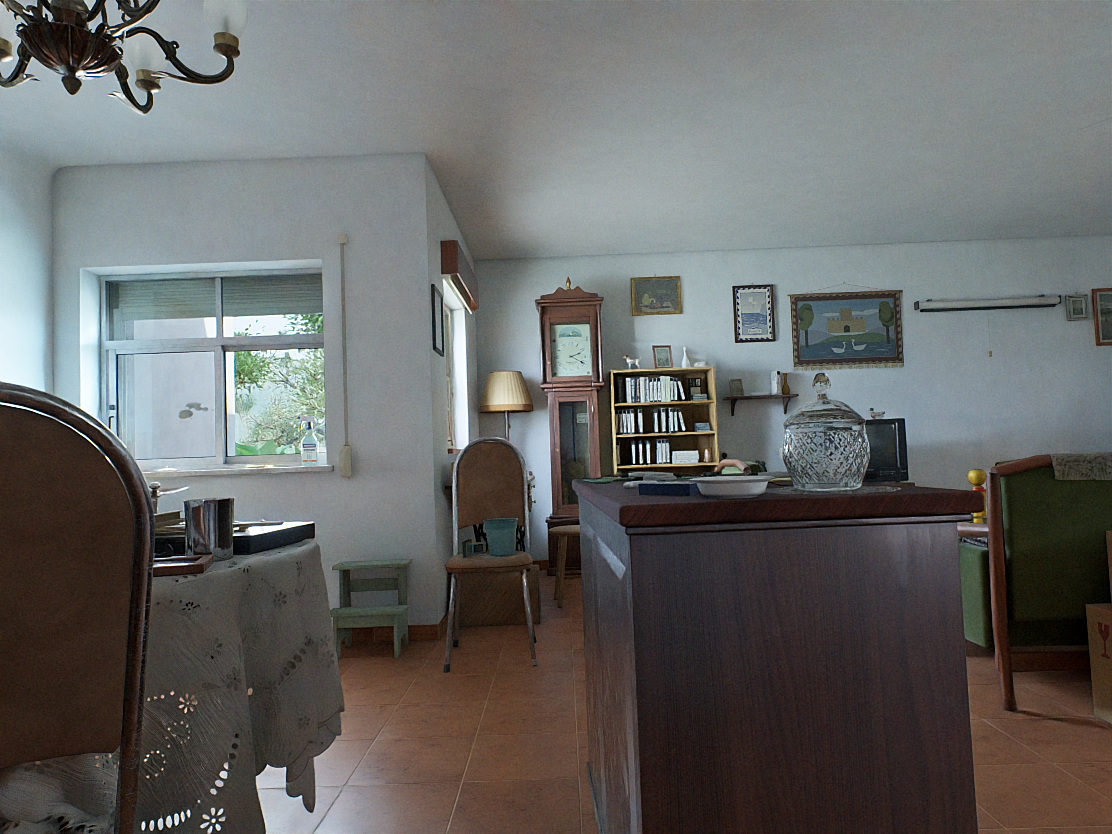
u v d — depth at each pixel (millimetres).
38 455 796
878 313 5786
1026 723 2318
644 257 5832
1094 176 4487
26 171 3592
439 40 2759
